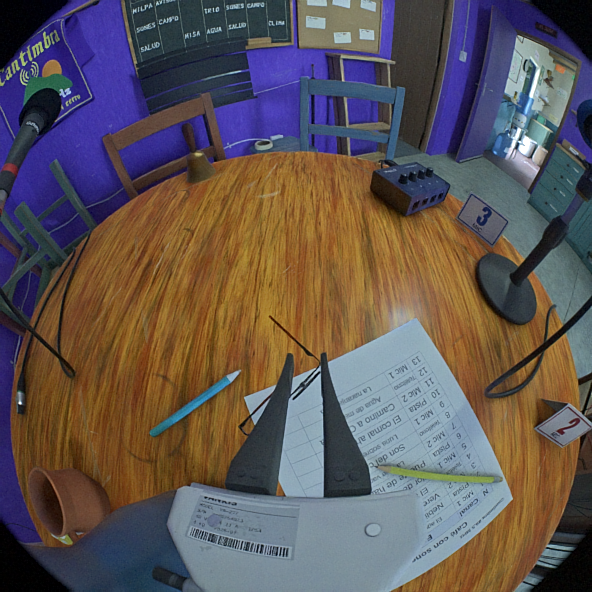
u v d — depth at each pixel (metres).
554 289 1.135
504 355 0.230
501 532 0.105
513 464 0.154
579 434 0.118
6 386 0.344
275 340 0.258
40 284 0.632
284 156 0.491
